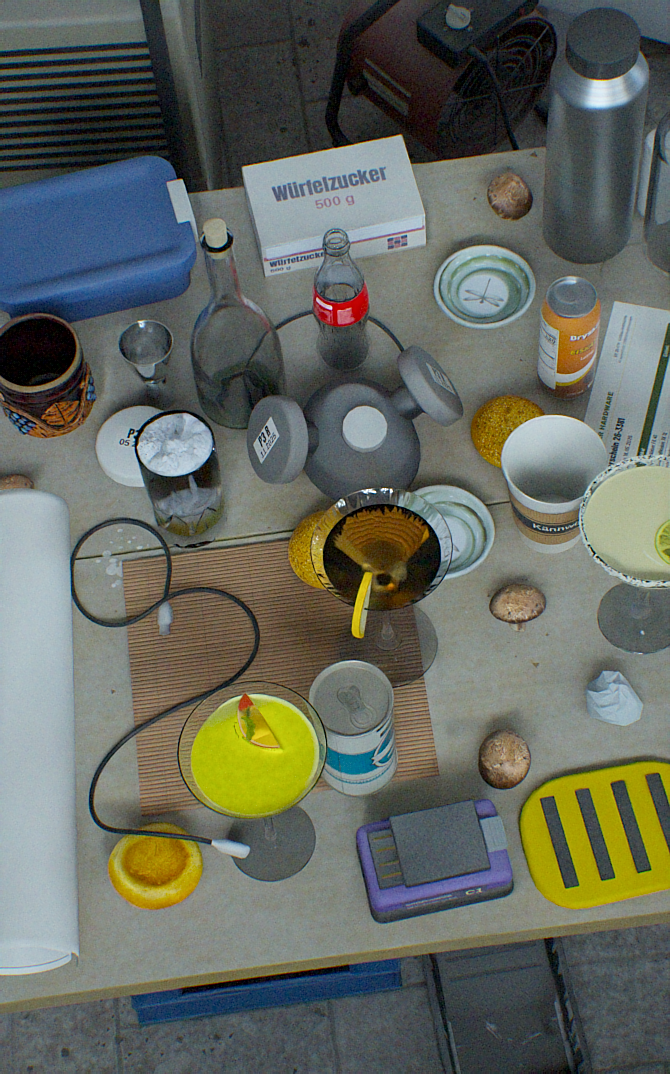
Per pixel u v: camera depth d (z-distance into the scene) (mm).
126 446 1915
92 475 1935
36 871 1681
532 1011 2415
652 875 1705
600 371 1961
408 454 1886
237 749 1599
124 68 2490
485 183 2077
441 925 1706
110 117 2563
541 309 1855
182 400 1970
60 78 2501
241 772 1590
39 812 1707
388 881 1670
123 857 1705
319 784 1767
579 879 1707
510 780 1738
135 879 1695
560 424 1813
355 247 2022
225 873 1738
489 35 2759
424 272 2028
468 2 2772
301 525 1860
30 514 1843
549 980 2410
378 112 3086
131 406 1970
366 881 1689
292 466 1850
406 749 1779
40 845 1693
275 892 1727
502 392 1956
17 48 2456
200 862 1715
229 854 1731
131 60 2479
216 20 3189
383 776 1745
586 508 1702
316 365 1982
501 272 2011
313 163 2037
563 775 1764
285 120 3088
